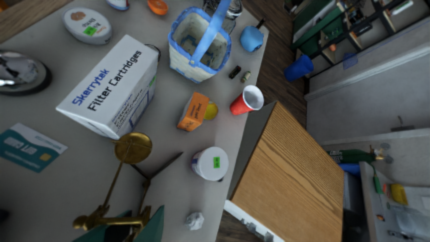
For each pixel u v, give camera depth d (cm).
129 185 30.4
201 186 37.8
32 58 26.0
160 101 38.5
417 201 104.8
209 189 38.6
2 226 21.5
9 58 23.4
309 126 224.9
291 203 67.2
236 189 55.1
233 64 57.0
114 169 29.8
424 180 106.9
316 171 84.2
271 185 64.1
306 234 66.6
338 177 94.7
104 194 28.1
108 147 30.3
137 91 22.4
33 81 25.5
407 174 115.1
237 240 125.3
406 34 162.0
